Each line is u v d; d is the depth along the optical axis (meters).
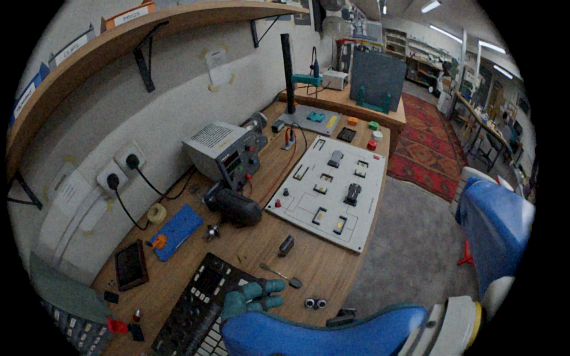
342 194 0.431
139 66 0.307
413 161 1.574
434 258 0.812
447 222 0.969
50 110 0.095
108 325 0.127
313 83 0.587
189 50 0.422
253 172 0.536
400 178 1.454
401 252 0.969
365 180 0.449
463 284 0.466
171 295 0.291
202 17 0.259
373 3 1.454
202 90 0.541
